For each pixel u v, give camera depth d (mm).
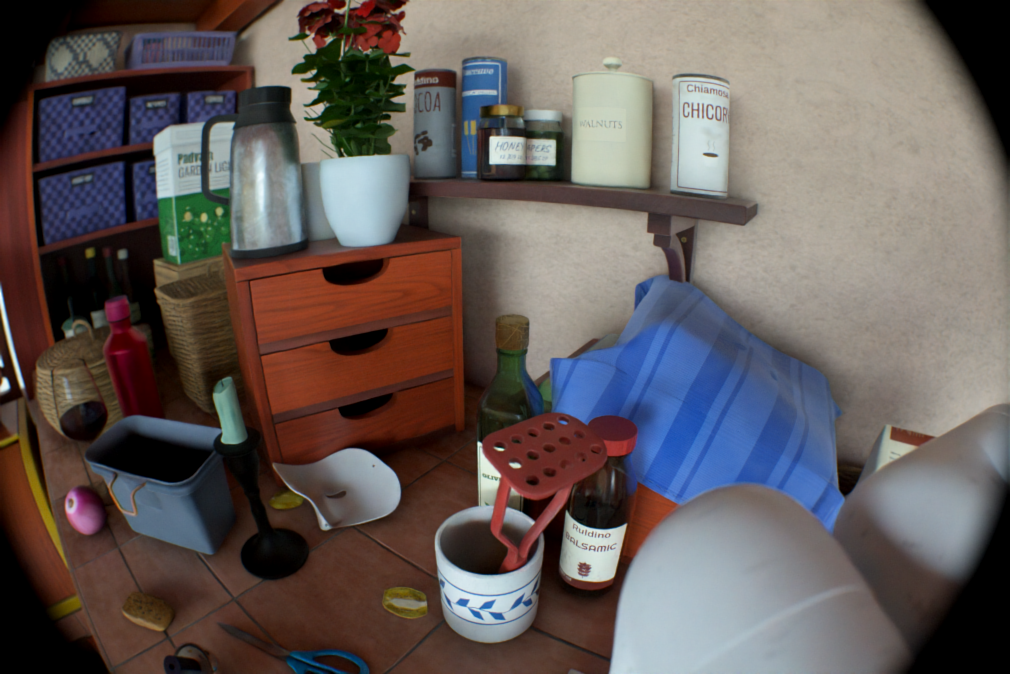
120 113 883
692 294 624
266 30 1130
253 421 800
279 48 1110
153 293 1324
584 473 307
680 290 621
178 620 377
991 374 416
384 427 734
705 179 503
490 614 396
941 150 404
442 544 439
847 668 78
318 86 531
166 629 358
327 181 600
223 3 1032
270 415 614
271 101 547
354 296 647
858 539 154
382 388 715
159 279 1005
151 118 973
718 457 429
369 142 602
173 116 1030
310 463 671
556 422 349
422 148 748
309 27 598
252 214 573
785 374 546
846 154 502
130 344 595
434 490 671
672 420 460
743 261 640
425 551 551
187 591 422
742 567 130
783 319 625
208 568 469
